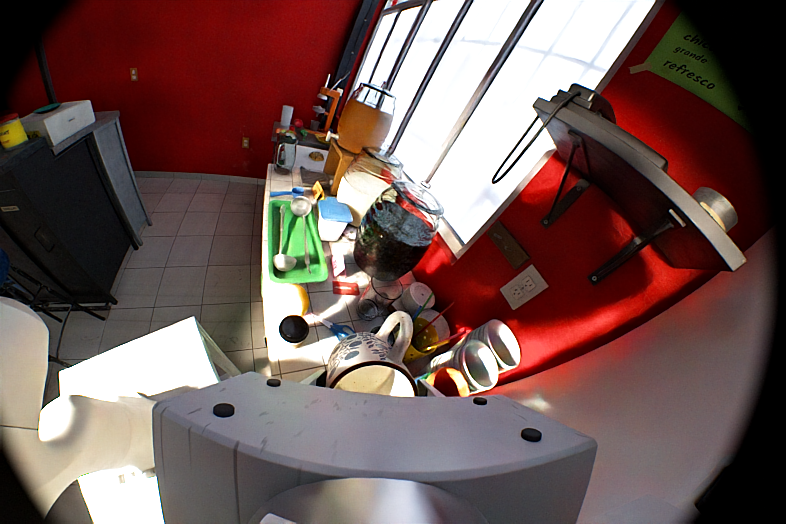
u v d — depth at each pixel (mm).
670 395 59
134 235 976
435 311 663
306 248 631
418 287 696
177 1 476
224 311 1131
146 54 654
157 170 1447
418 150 848
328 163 1042
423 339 552
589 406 134
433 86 710
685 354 70
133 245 985
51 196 296
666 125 122
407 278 787
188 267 1176
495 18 381
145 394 258
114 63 547
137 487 145
